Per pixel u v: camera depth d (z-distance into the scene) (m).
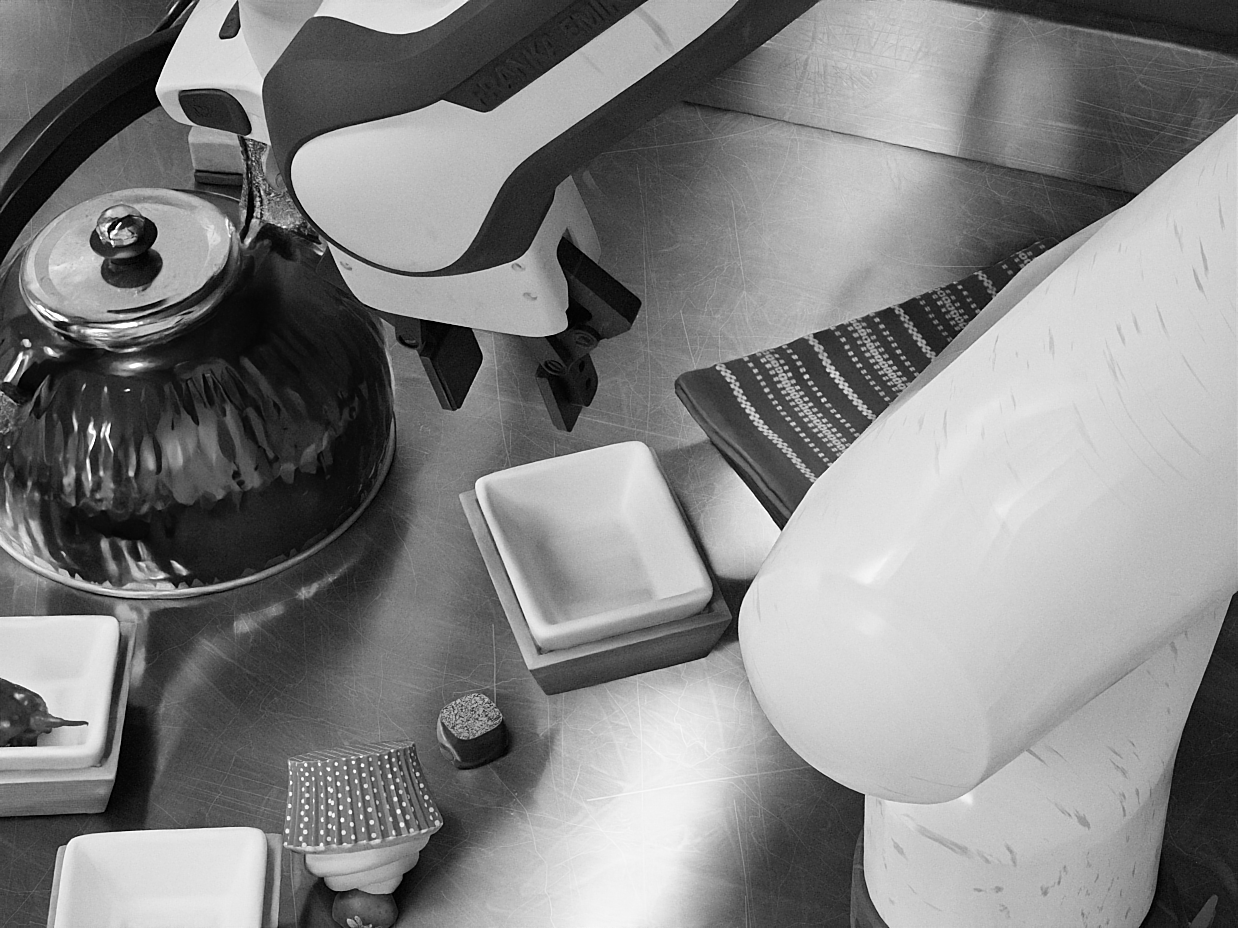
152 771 1.361
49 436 1.388
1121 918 1.081
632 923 1.291
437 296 1.194
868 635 0.887
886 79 1.620
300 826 1.272
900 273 1.577
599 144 0.906
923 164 1.639
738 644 1.400
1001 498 0.875
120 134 1.686
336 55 0.928
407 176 0.934
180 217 1.422
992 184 1.624
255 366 1.391
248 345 1.391
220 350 1.385
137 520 1.394
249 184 1.449
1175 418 0.838
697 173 1.641
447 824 1.333
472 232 0.953
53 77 1.725
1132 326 0.839
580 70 0.879
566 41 0.870
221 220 1.417
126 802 1.349
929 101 1.620
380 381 1.449
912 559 0.885
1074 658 0.895
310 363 1.408
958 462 0.883
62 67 1.731
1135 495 0.859
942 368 0.953
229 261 1.399
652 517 1.404
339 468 1.428
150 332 1.376
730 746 1.358
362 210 0.951
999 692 0.892
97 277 1.396
